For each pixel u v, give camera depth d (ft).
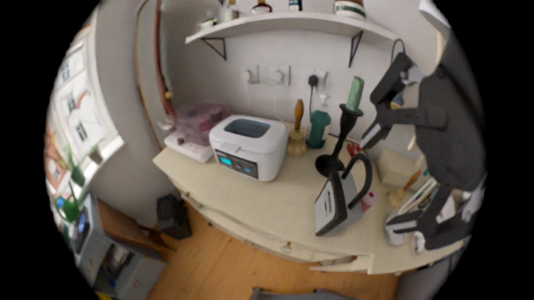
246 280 1.994
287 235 0.694
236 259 2.415
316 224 0.708
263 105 1.810
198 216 3.260
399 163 1.055
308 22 0.681
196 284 1.699
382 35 0.403
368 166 0.369
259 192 0.947
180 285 1.537
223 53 1.476
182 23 1.211
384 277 1.264
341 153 1.256
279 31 1.069
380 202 1.003
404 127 1.028
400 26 0.352
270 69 1.406
